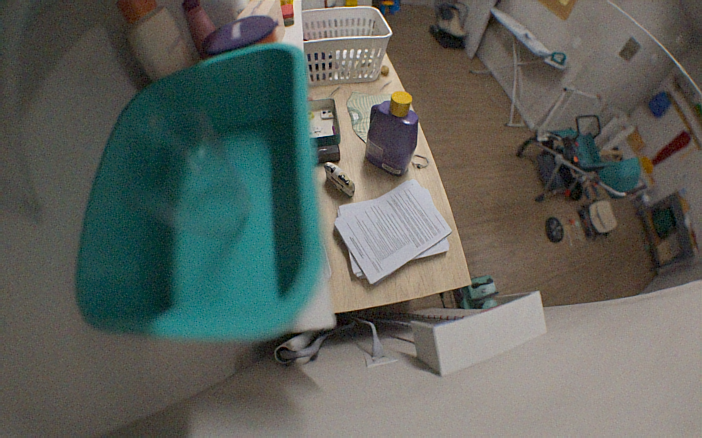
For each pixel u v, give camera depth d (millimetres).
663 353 67
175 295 263
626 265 1549
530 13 1434
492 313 337
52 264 113
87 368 120
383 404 254
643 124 1466
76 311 133
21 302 61
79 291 139
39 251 97
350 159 821
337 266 693
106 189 199
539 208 1774
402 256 655
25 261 76
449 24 2533
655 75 857
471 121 2096
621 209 1798
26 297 69
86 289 147
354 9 859
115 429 112
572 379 146
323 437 185
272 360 608
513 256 1625
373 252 659
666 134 1103
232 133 355
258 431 196
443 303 1507
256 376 441
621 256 1589
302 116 204
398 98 539
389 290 669
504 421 139
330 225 737
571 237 1676
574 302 1465
